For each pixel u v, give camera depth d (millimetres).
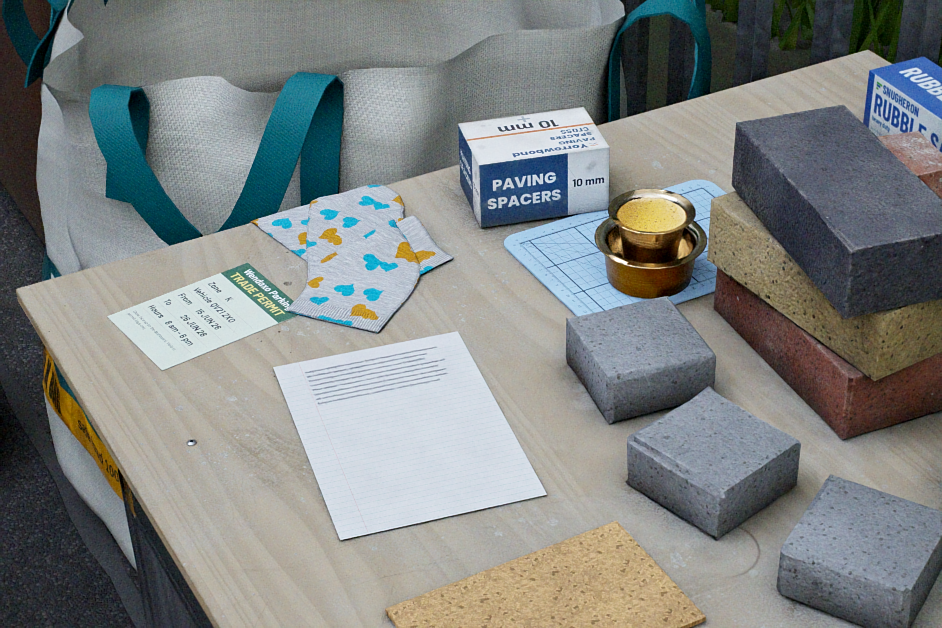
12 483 2636
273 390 1555
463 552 1380
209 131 2046
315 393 1547
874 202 1422
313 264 1710
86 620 2396
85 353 1604
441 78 1989
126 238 2136
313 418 1518
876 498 1349
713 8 3973
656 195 1674
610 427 1505
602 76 2095
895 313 1413
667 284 1645
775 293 1518
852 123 1528
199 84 2043
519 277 1695
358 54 2793
